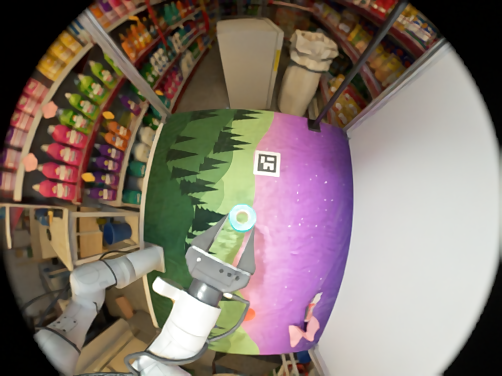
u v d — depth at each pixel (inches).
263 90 36.45
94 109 12.10
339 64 24.43
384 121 9.28
